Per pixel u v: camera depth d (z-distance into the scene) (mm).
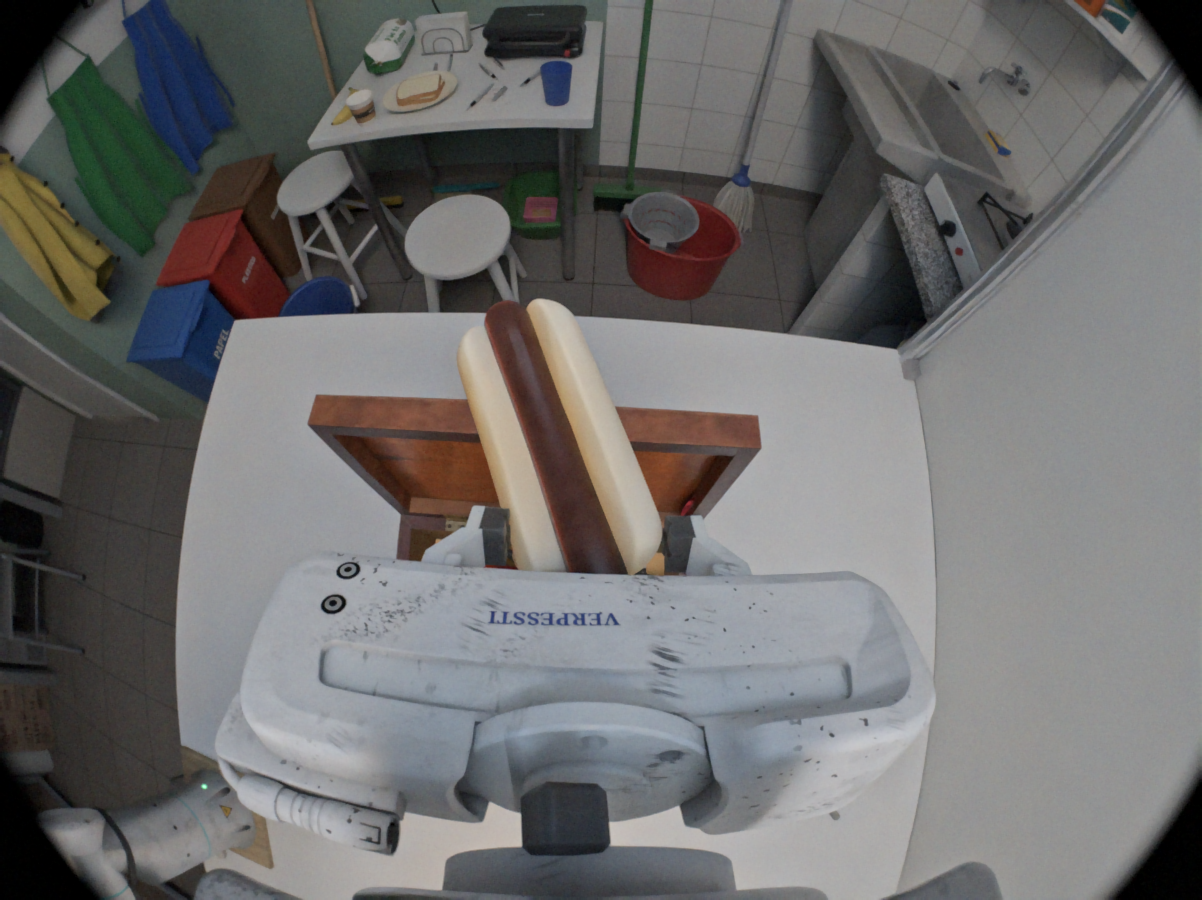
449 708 101
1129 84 377
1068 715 326
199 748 522
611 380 755
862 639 126
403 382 740
